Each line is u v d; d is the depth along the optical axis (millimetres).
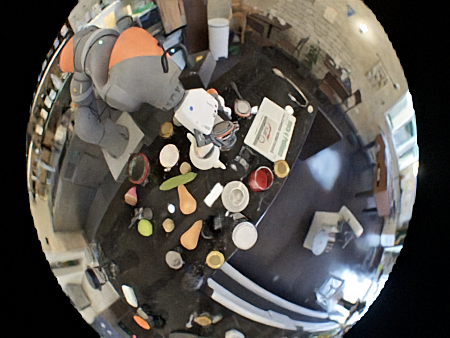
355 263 945
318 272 1082
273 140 579
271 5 1384
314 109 655
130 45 129
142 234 417
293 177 1477
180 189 489
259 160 560
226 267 912
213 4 1407
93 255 286
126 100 173
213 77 1860
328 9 590
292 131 604
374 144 1175
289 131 595
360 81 1007
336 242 1191
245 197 507
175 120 522
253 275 1159
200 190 523
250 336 281
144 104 1396
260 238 1289
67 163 590
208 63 182
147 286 378
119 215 470
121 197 496
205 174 540
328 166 1523
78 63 101
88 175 990
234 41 2152
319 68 1738
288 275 1129
